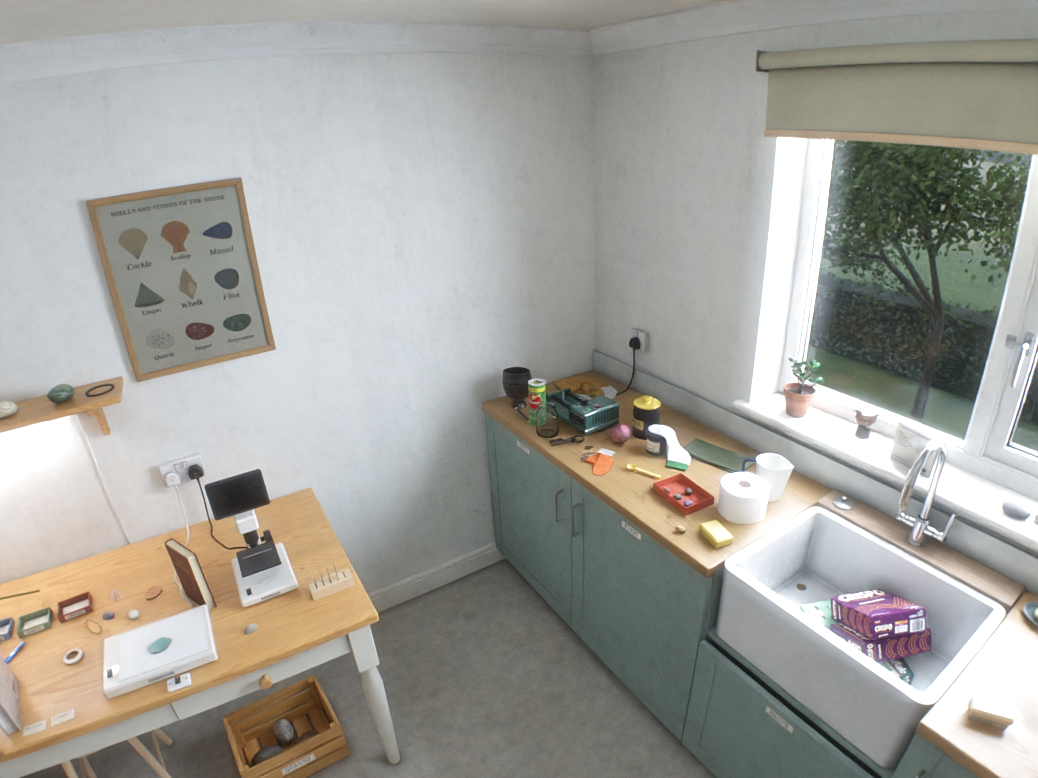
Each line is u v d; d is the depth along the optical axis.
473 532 2.768
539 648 2.391
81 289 1.606
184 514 1.940
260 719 1.996
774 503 1.754
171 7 1.231
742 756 1.589
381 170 1.978
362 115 1.879
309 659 1.579
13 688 1.280
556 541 2.272
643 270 2.353
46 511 1.738
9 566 1.716
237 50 1.601
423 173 2.060
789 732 1.393
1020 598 1.293
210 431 1.962
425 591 2.715
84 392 1.635
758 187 1.786
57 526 1.771
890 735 1.157
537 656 2.352
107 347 1.699
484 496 2.728
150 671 1.364
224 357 1.891
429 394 2.387
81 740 1.285
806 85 1.523
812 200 1.805
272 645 1.502
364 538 2.453
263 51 1.642
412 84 1.927
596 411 2.182
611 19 1.898
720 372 2.138
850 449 1.731
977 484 1.510
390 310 2.174
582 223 2.500
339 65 1.784
